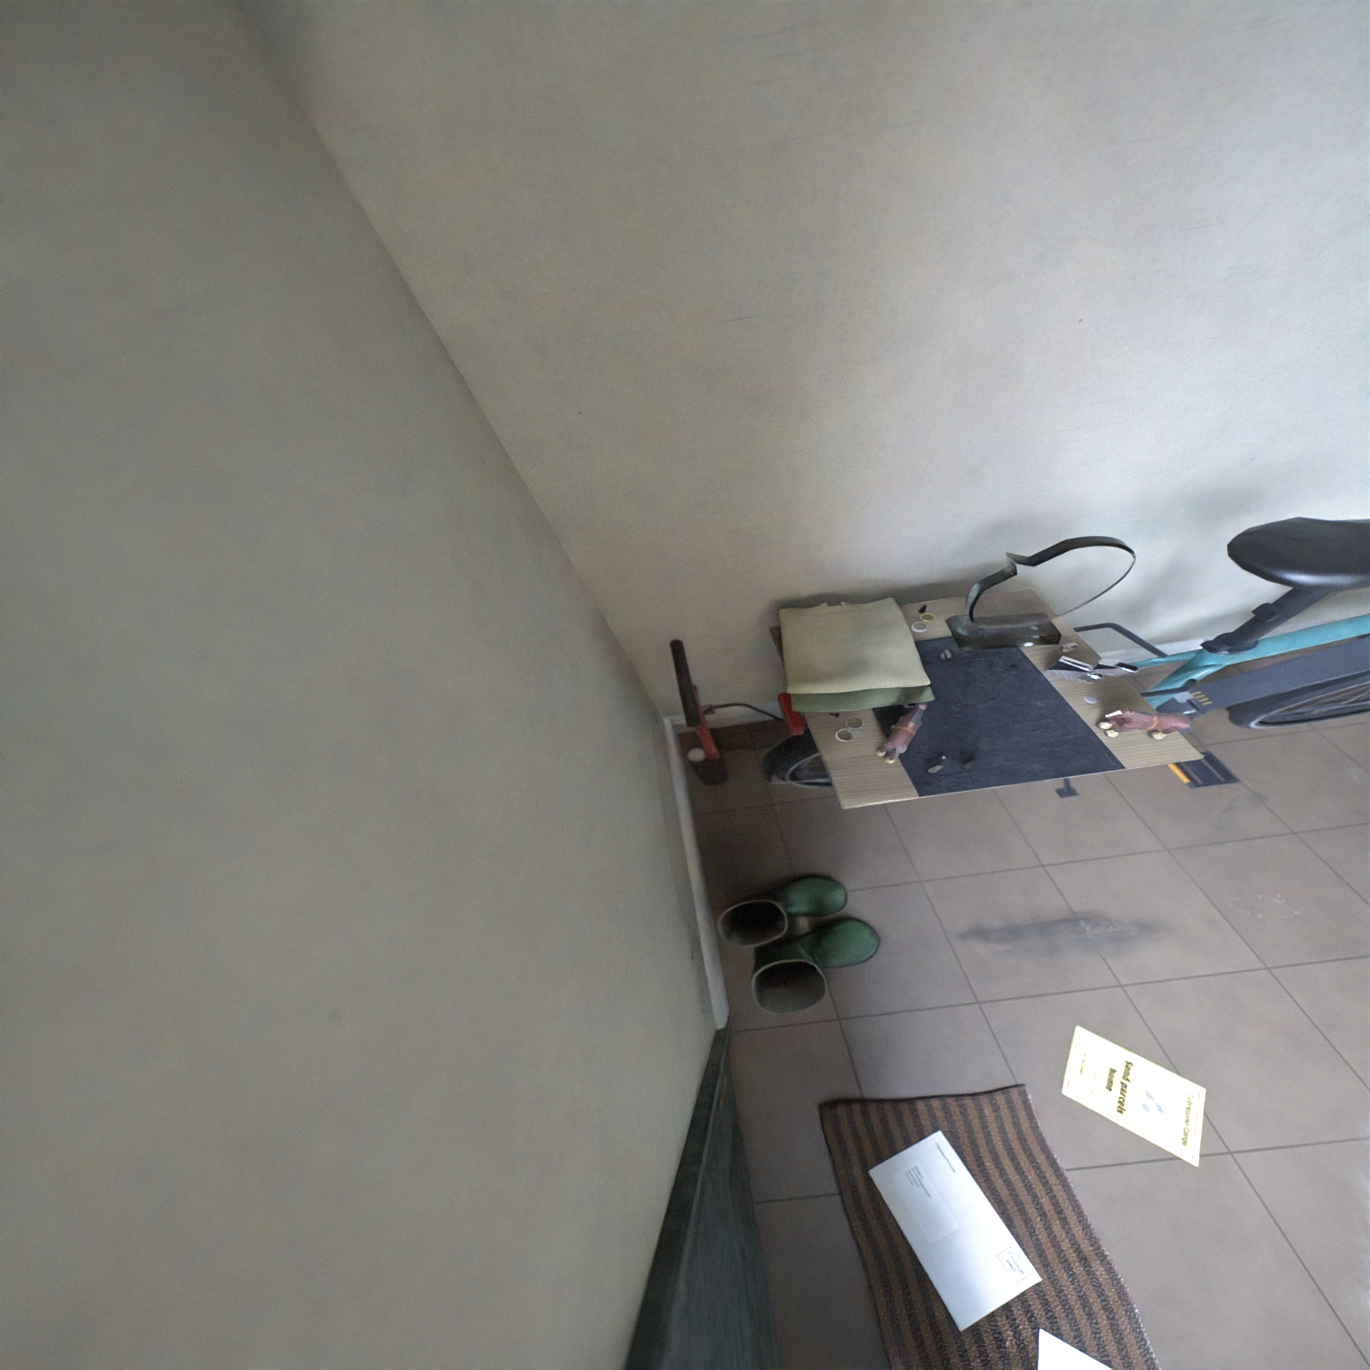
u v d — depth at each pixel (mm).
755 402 480
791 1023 949
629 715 811
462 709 278
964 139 321
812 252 369
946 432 543
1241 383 530
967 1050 890
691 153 311
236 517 163
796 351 438
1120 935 973
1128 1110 814
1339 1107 787
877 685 571
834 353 444
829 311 410
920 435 542
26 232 124
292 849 153
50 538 113
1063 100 310
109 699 116
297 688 170
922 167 331
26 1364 81
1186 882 1018
